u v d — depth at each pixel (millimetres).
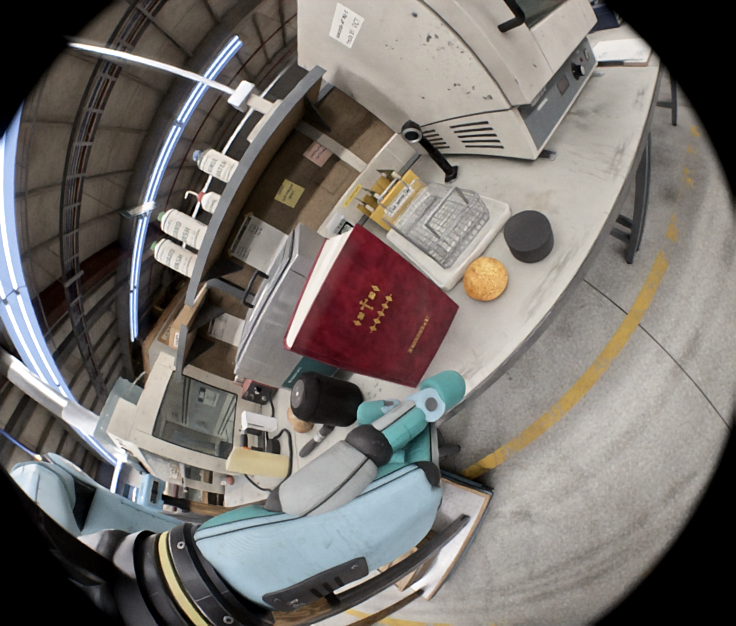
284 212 767
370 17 119
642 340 332
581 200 172
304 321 217
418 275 266
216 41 787
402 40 154
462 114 274
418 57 181
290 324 257
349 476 62
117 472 1542
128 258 2036
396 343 280
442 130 380
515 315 238
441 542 422
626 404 324
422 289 275
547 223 199
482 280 267
